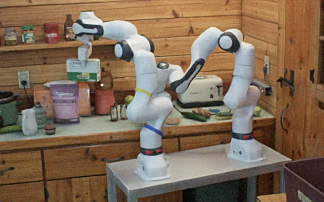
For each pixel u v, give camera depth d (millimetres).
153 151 2748
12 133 3138
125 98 3664
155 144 2764
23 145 3012
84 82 3573
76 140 3066
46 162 3077
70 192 3149
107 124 3258
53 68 3577
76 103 3272
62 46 3380
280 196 2201
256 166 2858
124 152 3157
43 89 3409
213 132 3263
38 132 3143
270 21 3266
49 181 3108
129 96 3657
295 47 2915
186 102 3539
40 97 3367
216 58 3789
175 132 3176
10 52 3496
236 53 2861
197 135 3232
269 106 3390
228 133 3262
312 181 2096
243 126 2944
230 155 3000
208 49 2923
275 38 3215
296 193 1961
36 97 3363
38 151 3052
